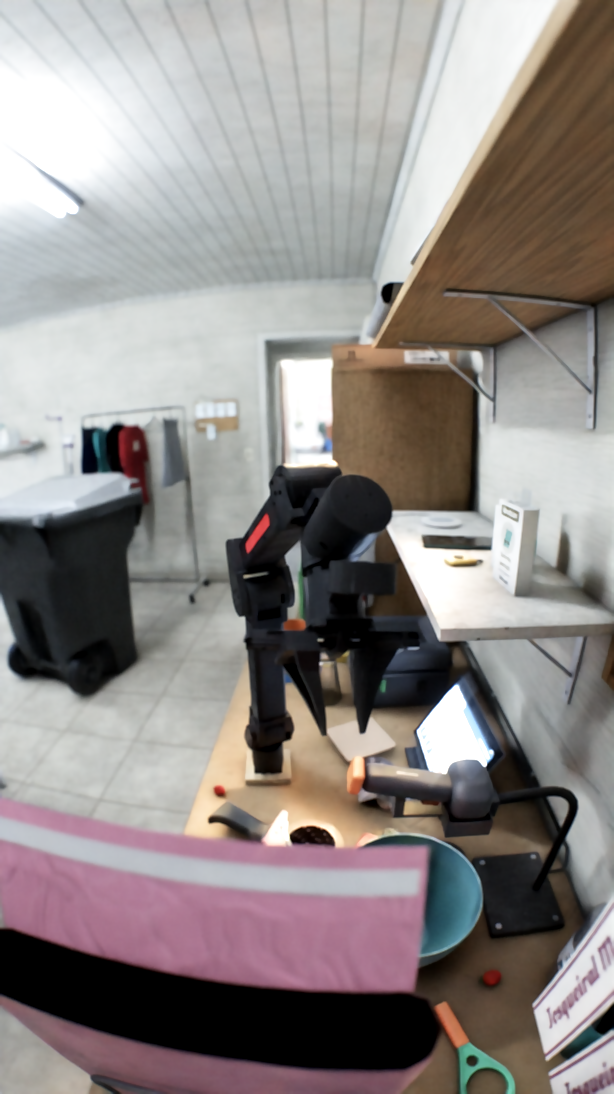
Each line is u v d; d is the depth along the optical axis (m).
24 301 3.001
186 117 1.159
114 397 3.747
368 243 2.481
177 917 0.190
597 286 0.426
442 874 0.506
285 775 0.793
